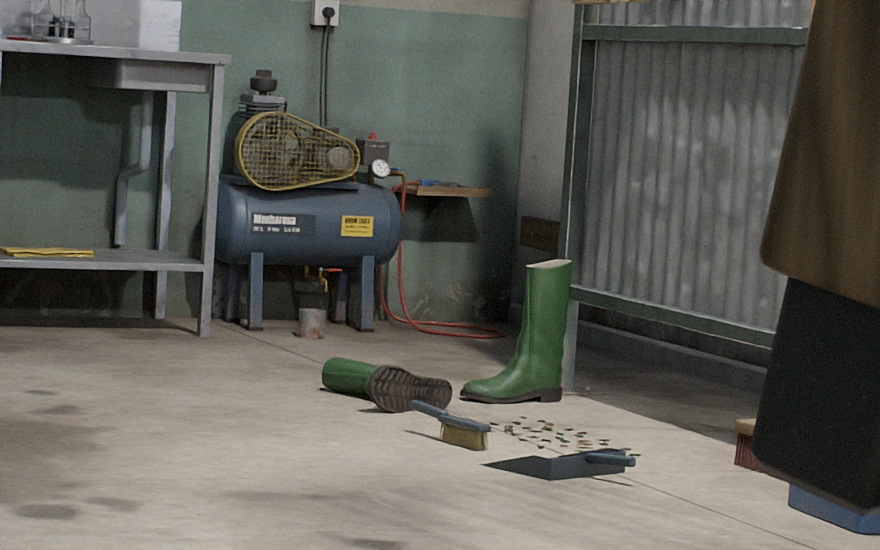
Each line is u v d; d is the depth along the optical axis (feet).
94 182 24.517
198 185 24.990
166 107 24.559
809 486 1.101
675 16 19.396
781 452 1.106
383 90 25.756
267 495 15.104
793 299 1.100
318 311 24.129
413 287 26.153
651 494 16.042
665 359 23.380
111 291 24.716
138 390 19.446
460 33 26.067
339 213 24.525
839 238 1.064
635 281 19.937
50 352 21.519
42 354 21.343
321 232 24.441
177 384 19.948
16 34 23.956
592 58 20.680
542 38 26.003
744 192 18.397
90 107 24.415
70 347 21.971
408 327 25.517
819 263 1.072
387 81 25.765
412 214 26.055
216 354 22.137
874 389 1.067
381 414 18.961
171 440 17.025
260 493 15.158
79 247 24.523
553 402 20.310
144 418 17.973
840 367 1.080
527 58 26.326
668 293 19.383
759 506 15.844
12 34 23.939
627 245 20.021
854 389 1.075
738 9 18.513
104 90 24.458
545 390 20.250
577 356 23.822
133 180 24.689
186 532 13.767
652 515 15.260
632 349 23.990
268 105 24.303
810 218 1.075
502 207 26.505
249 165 23.963
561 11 25.604
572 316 20.866
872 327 1.067
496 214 26.483
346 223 24.536
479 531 14.356
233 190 24.191
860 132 1.054
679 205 19.293
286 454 16.732
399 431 18.129
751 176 18.257
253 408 18.846
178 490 15.082
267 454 16.681
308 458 16.621
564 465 16.403
